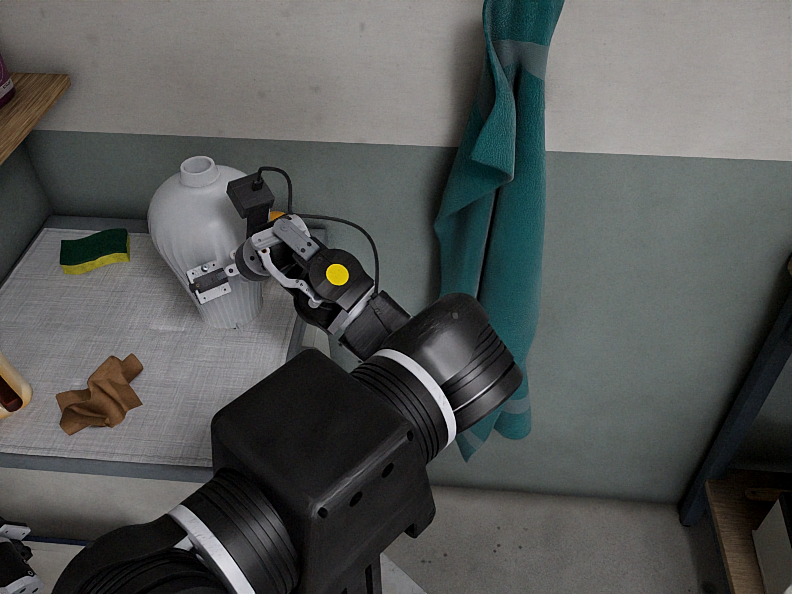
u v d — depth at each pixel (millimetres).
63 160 1256
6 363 1011
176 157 1229
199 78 1122
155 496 990
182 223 943
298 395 521
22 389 968
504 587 1672
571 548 1739
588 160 1157
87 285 1183
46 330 1107
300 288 812
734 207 1193
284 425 502
